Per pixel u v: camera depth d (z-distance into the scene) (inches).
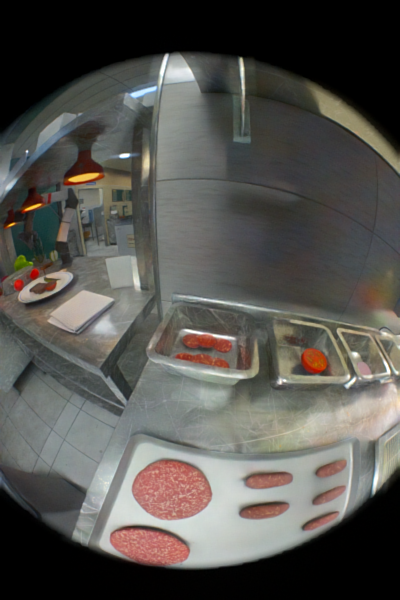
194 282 14.76
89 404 35.53
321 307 12.73
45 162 6.91
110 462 5.24
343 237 8.39
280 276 12.35
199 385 10.08
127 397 15.62
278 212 9.38
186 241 12.61
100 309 14.47
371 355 8.83
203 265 13.57
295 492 3.13
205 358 11.29
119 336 12.39
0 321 24.10
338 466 3.03
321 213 8.13
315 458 4.66
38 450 17.17
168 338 11.68
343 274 10.14
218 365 11.04
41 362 34.41
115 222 168.96
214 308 12.99
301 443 5.92
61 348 10.59
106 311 15.06
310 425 6.78
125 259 17.12
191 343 12.72
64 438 24.48
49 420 27.01
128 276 18.46
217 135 6.65
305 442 5.89
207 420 8.06
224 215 10.66
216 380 9.78
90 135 6.19
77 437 26.23
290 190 8.04
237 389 9.78
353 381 7.41
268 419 7.79
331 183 6.21
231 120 5.44
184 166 8.81
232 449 6.46
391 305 8.81
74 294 17.77
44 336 11.34
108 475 4.51
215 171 8.68
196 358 11.26
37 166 6.61
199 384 10.15
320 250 9.89
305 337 12.01
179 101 4.50
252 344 9.85
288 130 4.64
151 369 10.96
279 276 12.37
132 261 27.31
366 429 4.39
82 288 19.08
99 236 276.06
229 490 4.30
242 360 10.47
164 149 8.00
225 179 8.94
